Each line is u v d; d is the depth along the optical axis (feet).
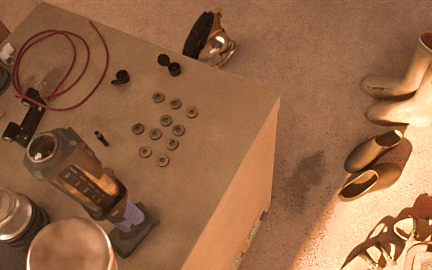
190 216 2.232
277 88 5.946
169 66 2.690
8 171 2.479
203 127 2.503
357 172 5.162
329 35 6.354
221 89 2.630
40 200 2.361
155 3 7.074
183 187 2.320
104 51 2.891
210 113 2.548
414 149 5.277
